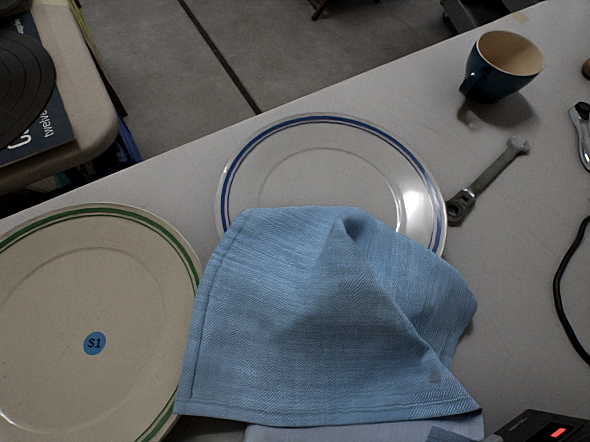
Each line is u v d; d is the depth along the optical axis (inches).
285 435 10.66
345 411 11.14
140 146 51.51
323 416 11.05
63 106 16.87
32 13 20.47
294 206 13.68
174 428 10.90
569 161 16.63
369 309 10.52
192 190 15.06
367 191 14.65
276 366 11.39
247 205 13.89
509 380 11.92
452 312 12.07
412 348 11.18
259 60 61.45
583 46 20.97
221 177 13.95
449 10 64.66
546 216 15.11
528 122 17.75
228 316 11.60
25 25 19.69
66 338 11.46
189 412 9.90
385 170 15.06
